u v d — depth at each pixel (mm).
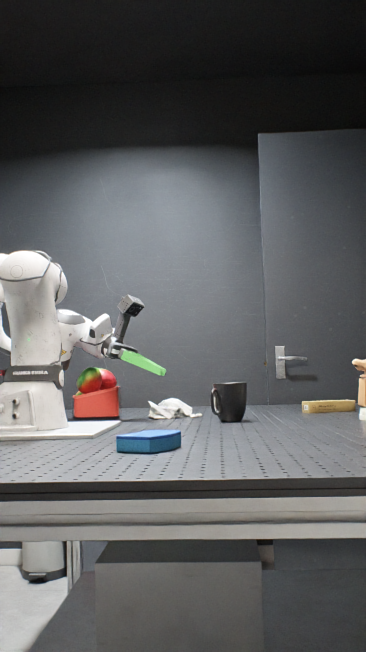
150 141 3324
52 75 3265
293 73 3311
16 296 1283
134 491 703
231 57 3127
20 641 2225
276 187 2896
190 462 835
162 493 700
